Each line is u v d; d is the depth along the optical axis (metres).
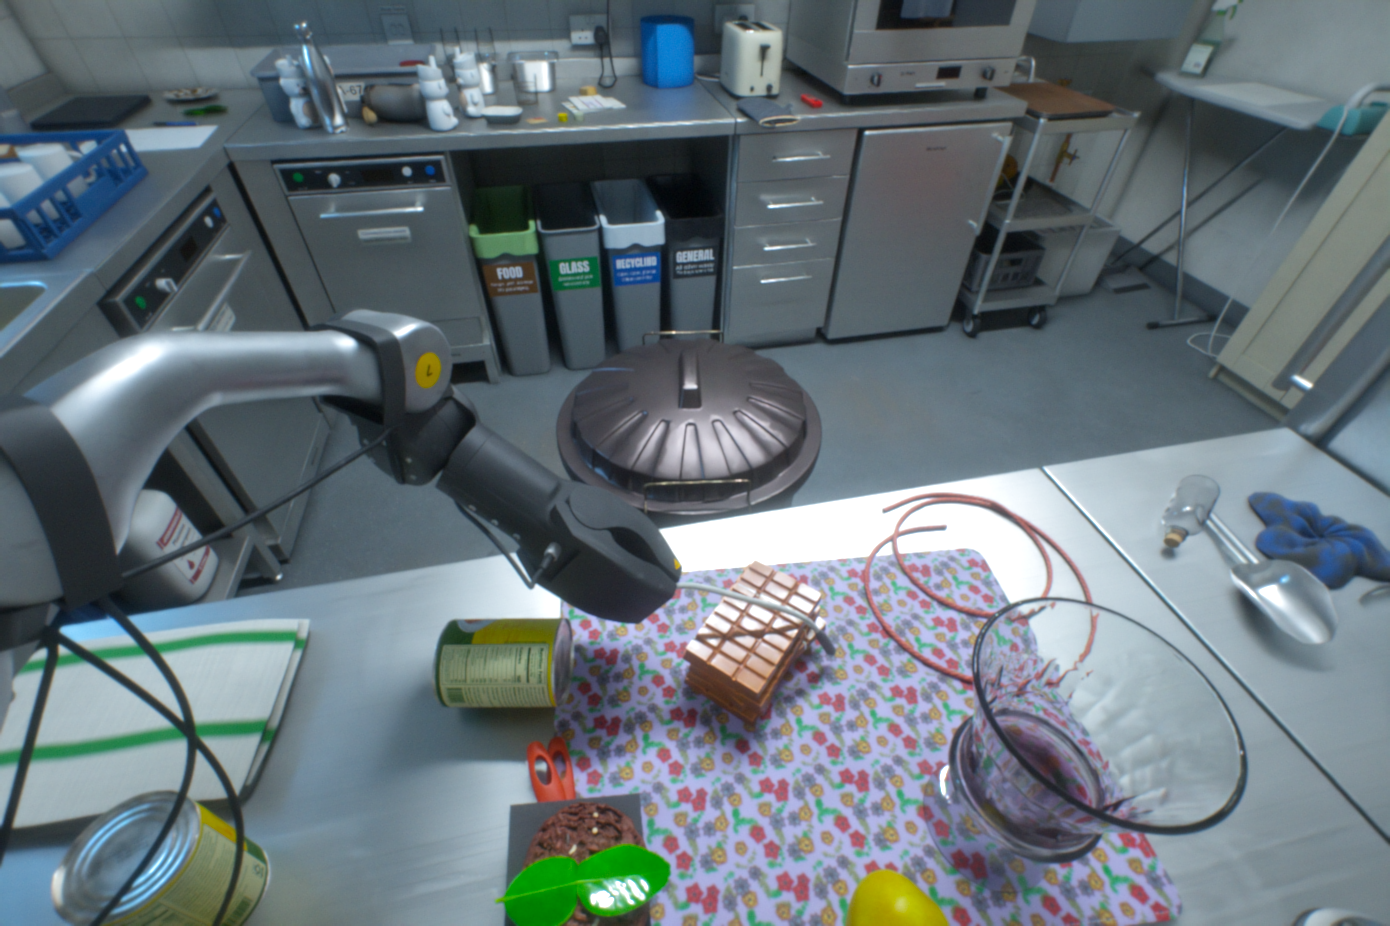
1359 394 0.806
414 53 2.148
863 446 2.210
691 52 2.244
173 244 1.459
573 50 2.327
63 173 1.281
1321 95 2.403
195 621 0.633
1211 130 2.802
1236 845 0.494
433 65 1.774
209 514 1.621
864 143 2.131
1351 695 0.587
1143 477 0.799
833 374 2.533
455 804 0.510
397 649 0.611
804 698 0.574
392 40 2.188
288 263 1.995
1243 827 0.504
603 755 0.535
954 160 2.241
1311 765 0.540
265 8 2.071
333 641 0.617
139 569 0.302
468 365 2.557
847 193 2.302
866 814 0.504
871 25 1.924
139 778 0.505
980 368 2.573
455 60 1.873
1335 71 2.353
